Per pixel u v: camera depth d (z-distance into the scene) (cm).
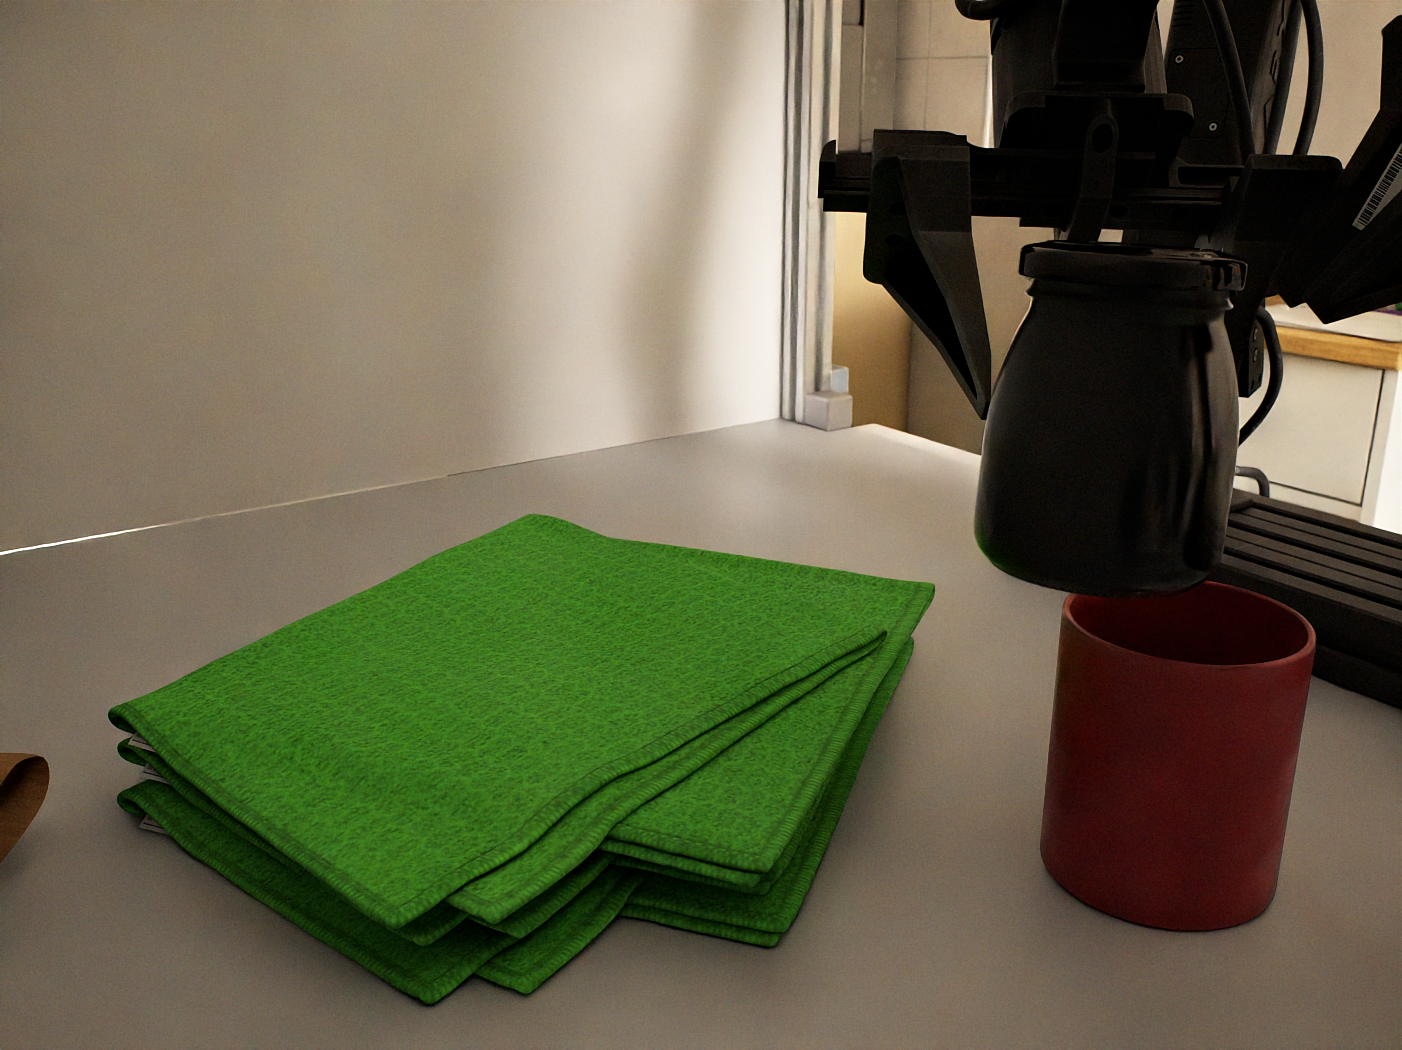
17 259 75.9
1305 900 45.2
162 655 65.2
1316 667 61.9
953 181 39.7
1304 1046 38.4
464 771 45.4
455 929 42.9
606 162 95.3
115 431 81.4
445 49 86.5
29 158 74.8
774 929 42.7
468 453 95.4
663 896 44.4
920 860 47.7
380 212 87.0
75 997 40.7
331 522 84.9
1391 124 36.2
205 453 84.9
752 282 105.5
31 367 77.8
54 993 40.9
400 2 84.1
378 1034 39.1
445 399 93.3
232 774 46.3
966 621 68.8
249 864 46.6
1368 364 133.6
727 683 51.4
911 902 45.2
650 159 97.3
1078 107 41.0
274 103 81.5
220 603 71.7
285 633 55.5
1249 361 67.5
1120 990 40.8
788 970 41.8
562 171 93.6
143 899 45.6
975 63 220.4
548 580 61.3
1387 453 135.6
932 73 228.8
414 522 84.8
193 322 82.3
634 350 101.0
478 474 95.2
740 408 108.3
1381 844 48.5
